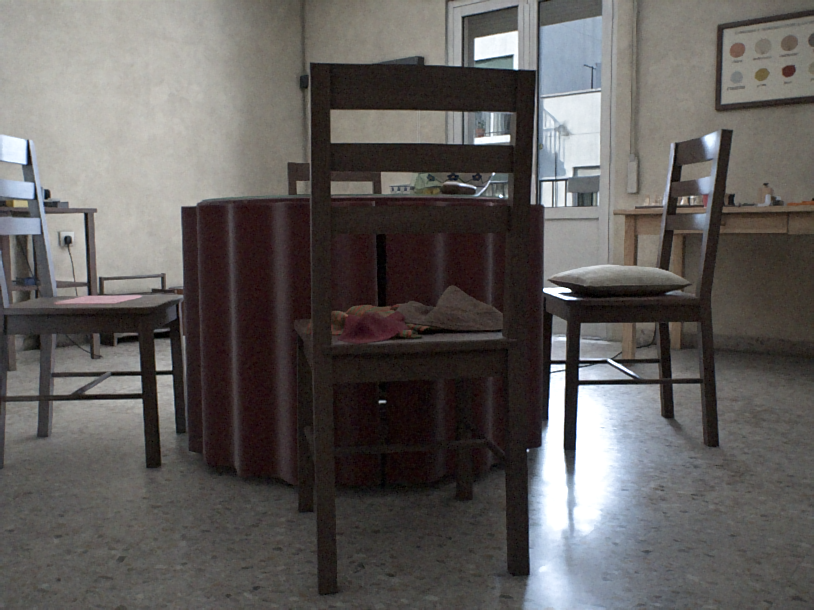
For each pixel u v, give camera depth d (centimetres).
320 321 145.6
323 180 140.7
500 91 144.1
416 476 201.9
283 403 203.0
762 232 344.7
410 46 545.7
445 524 181.3
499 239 213.4
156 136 509.7
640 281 243.2
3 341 221.0
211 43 539.4
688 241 441.2
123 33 487.6
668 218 272.7
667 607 141.0
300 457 187.9
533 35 492.0
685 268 443.4
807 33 396.4
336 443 202.8
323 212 141.8
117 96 486.7
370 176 351.6
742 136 419.7
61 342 465.7
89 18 469.9
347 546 169.1
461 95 142.0
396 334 154.1
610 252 472.6
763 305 420.0
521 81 144.1
